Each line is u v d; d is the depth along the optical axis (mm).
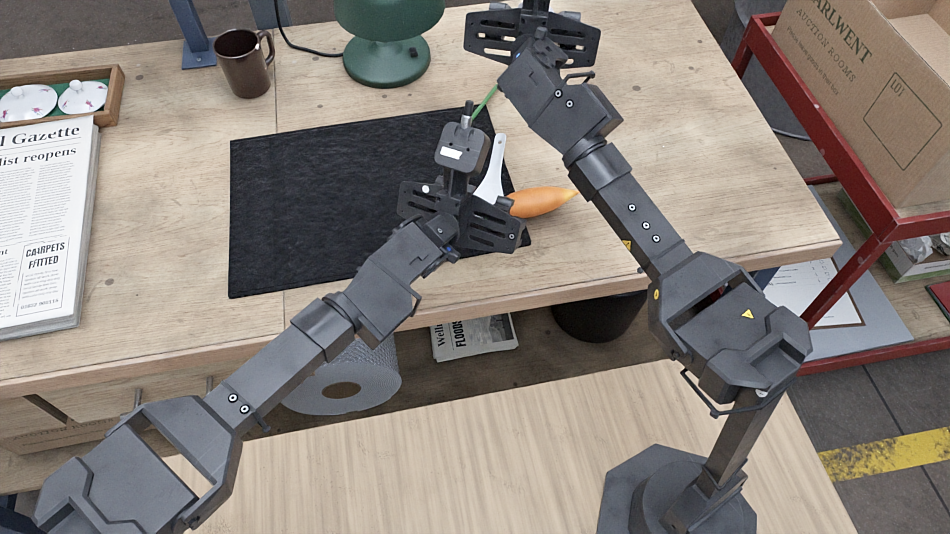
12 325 827
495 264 915
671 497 818
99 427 1386
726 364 528
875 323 1587
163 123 1071
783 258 940
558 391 983
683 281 569
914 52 971
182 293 889
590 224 954
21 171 971
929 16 1329
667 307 560
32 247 894
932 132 965
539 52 621
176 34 2535
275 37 1194
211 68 1147
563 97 602
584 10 1238
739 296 575
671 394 981
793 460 925
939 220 1028
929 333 1582
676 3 1250
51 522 465
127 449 494
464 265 914
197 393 981
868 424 1661
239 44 1086
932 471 1596
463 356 1533
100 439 1438
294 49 1175
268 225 949
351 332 583
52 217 923
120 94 1101
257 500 896
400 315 597
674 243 588
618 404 972
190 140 1050
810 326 1300
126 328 860
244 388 537
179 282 899
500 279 901
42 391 848
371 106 1093
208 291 891
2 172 970
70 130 1019
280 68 1147
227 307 877
